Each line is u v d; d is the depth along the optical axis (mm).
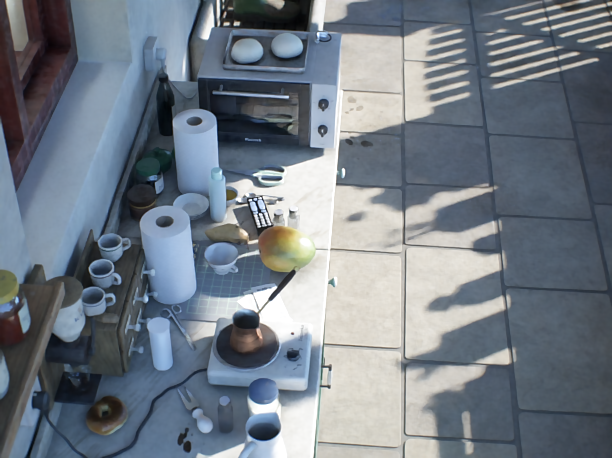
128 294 2369
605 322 3760
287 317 2539
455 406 3444
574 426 3380
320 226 2813
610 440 3334
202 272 2658
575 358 3619
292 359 2350
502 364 3594
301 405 2327
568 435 3350
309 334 2423
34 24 2778
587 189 4385
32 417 2057
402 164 4495
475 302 3832
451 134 4673
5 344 1708
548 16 5572
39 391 2066
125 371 2378
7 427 1569
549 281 3927
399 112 4802
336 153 3076
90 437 2243
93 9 2842
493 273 3957
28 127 2534
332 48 3068
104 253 2414
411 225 4170
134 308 2403
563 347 3660
